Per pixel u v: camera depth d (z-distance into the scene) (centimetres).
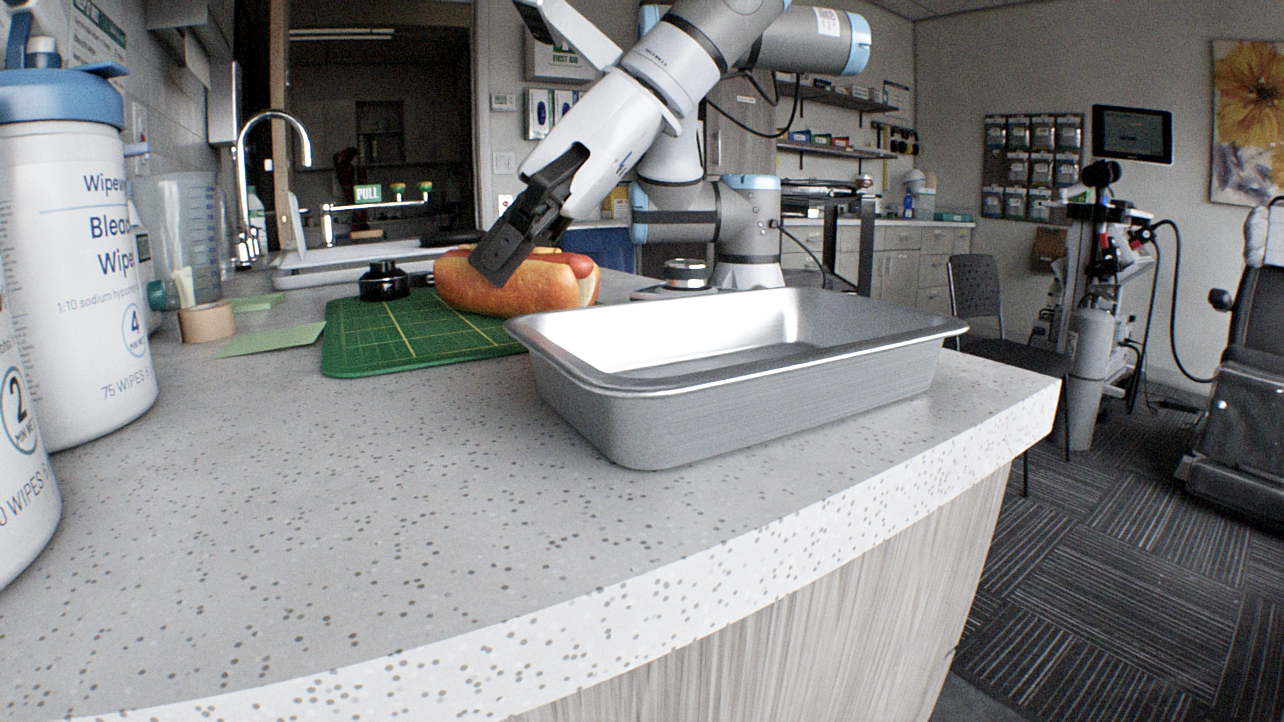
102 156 18.5
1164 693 84.4
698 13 34.8
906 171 428.3
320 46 430.1
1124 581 124.0
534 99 258.2
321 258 70.5
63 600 9.7
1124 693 88.3
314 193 518.2
